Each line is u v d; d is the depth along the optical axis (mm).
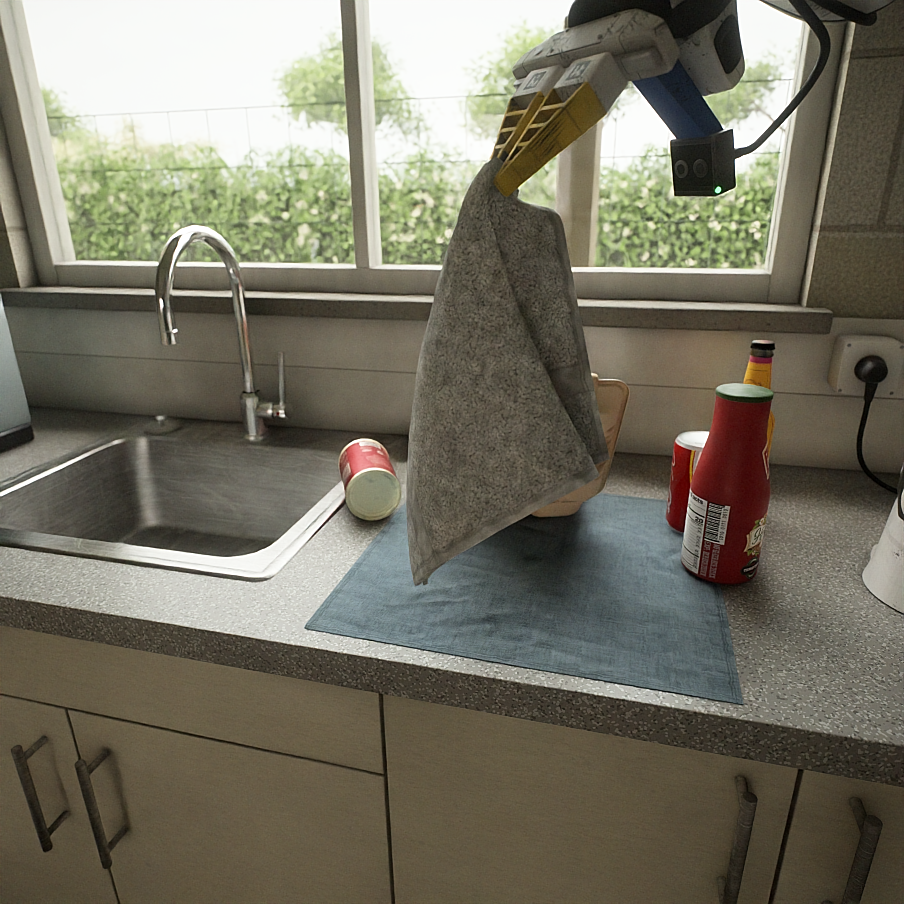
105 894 937
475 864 724
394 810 728
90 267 1294
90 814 803
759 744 535
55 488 1052
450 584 722
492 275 414
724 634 634
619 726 564
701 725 543
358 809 742
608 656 605
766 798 598
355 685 625
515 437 423
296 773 748
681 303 1009
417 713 670
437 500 452
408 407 1162
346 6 1016
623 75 395
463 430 433
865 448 993
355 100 1060
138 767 818
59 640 773
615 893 686
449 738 671
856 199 896
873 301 932
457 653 611
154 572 754
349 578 736
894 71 839
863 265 920
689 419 1045
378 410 1179
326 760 728
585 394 455
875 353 899
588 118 398
